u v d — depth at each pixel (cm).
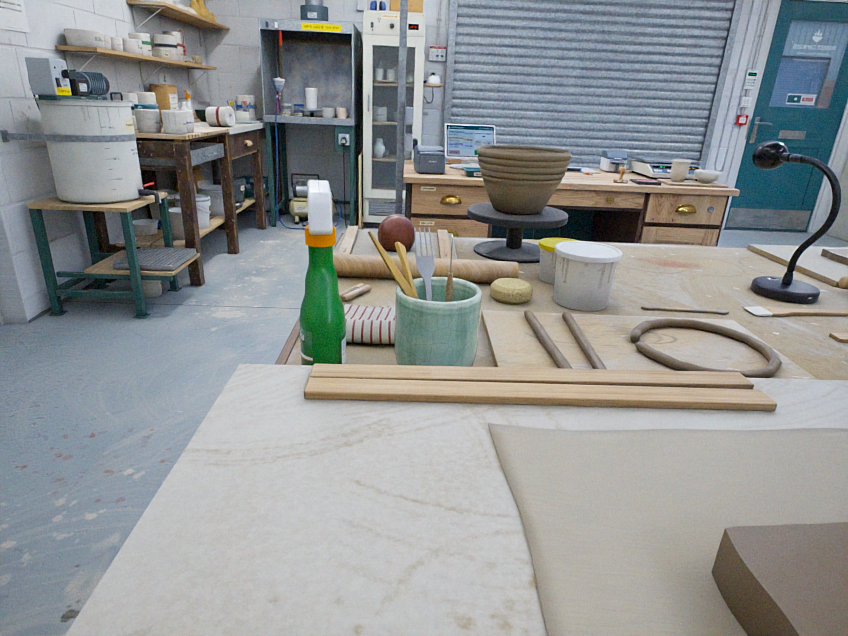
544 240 105.7
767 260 127.2
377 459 38.0
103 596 26.9
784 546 27.6
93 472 165.6
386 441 40.0
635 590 28.4
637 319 84.5
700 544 31.7
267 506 33.2
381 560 29.7
